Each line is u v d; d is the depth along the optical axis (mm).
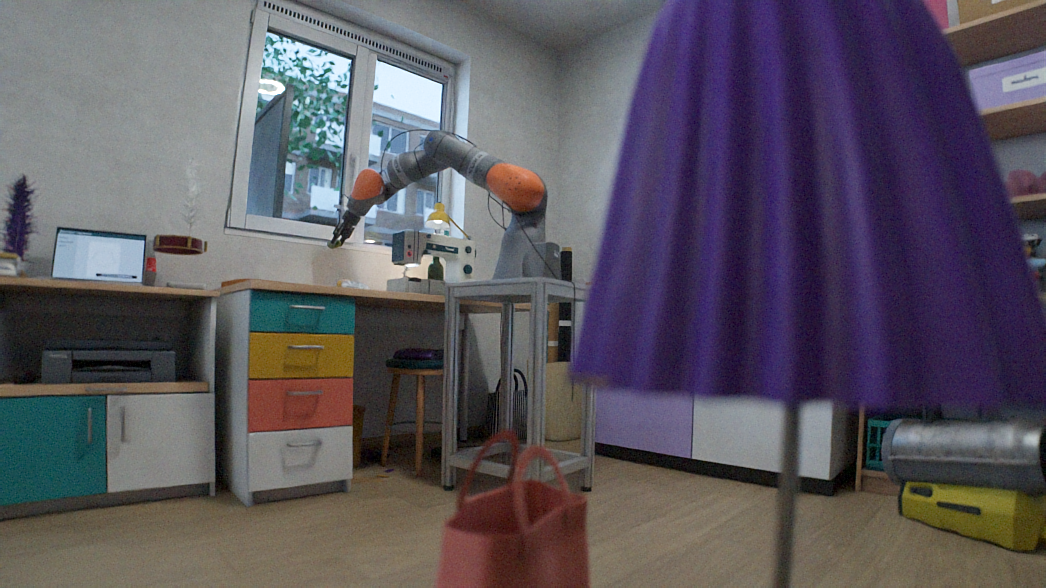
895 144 482
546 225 3518
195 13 1996
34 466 1326
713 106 567
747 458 2065
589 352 659
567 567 945
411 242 2290
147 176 1901
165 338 1952
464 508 906
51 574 1029
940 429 1483
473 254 2531
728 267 499
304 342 1758
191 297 1769
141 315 1873
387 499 1818
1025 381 428
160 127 1927
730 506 1788
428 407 2857
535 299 1751
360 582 1159
